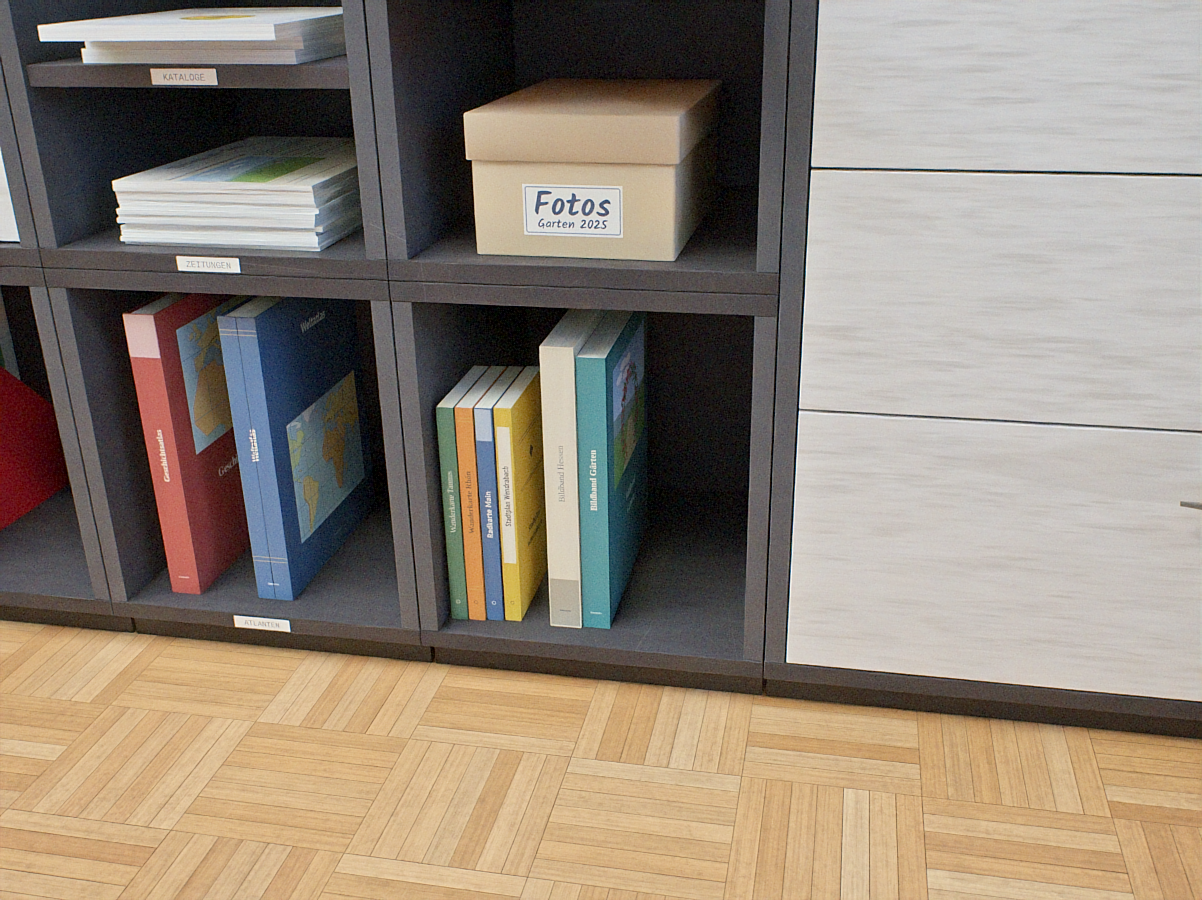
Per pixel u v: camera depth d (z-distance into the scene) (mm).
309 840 1027
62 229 1143
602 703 1205
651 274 1033
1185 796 1061
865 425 1048
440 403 1164
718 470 1513
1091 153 927
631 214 1045
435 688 1234
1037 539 1058
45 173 1114
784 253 1004
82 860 1009
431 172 1119
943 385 1021
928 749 1129
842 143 960
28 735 1171
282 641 1306
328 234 1132
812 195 980
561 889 969
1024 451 1029
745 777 1095
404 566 1201
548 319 1478
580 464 1156
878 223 979
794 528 1100
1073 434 1015
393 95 1017
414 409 1130
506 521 1197
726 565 1343
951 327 1000
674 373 1474
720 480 1518
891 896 956
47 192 1119
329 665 1277
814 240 994
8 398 1452
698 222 1182
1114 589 1062
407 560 1198
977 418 1035
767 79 953
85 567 1363
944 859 994
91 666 1282
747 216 1221
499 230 1076
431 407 1160
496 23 1288
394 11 1006
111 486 1247
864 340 1019
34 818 1059
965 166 948
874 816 1044
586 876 982
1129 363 983
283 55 1042
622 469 1235
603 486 1161
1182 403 987
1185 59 889
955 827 1029
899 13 915
